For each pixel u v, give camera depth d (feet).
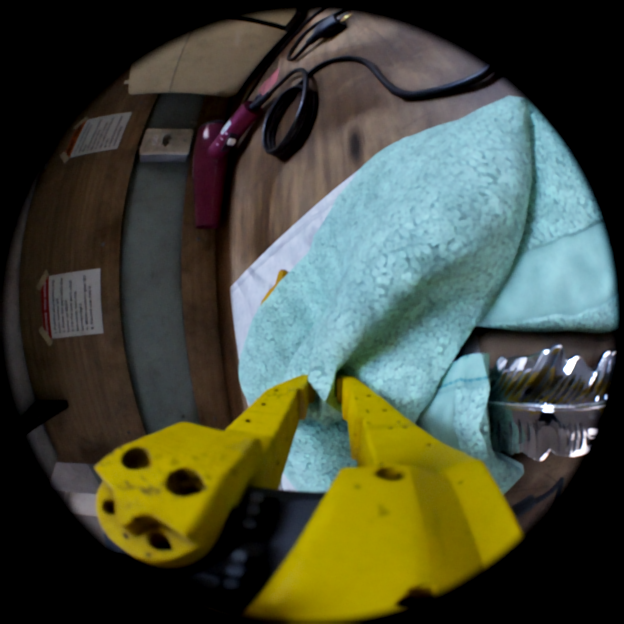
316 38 0.398
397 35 0.214
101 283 1.072
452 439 0.224
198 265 1.453
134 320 1.271
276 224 0.768
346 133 0.452
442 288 0.209
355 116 0.417
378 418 0.194
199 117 1.261
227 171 1.167
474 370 0.206
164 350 1.402
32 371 0.697
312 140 0.560
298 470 0.307
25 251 0.610
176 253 1.408
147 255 1.290
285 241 0.720
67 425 0.860
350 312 0.232
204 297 1.495
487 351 0.278
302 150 0.605
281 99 0.613
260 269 0.893
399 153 0.241
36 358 0.735
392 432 0.170
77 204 0.864
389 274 0.195
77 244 0.925
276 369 0.439
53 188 0.676
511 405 0.186
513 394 0.188
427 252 0.173
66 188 0.763
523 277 0.178
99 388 1.069
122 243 1.173
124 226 1.163
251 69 0.845
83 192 0.872
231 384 1.470
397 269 0.190
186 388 1.496
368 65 0.314
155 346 1.364
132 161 1.053
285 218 0.716
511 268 0.192
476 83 0.165
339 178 0.498
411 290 0.194
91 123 0.696
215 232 1.497
